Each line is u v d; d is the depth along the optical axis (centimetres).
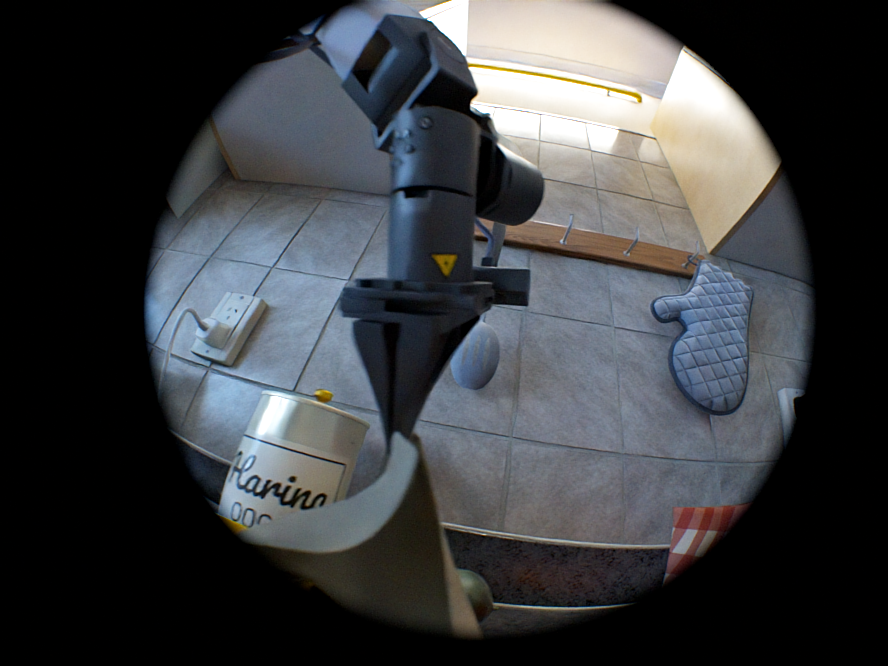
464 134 16.9
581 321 47.8
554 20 104.7
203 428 33.5
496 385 40.7
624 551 28.7
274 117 48.8
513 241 54.6
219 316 40.6
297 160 56.7
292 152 55.2
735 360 39.7
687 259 52.2
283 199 59.3
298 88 44.0
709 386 37.2
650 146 86.6
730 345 41.0
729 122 53.8
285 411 23.5
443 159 16.5
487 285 20.5
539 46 114.9
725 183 55.7
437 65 15.9
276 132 51.5
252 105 46.6
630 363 44.0
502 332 45.4
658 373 43.4
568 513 32.5
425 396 18.7
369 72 19.9
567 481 34.5
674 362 39.8
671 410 40.2
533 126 85.8
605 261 54.9
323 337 42.7
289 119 49.1
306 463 22.3
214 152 59.8
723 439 38.0
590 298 50.4
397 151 17.1
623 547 29.6
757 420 39.7
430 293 15.2
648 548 28.9
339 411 25.4
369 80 19.1
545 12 102.5
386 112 19.7
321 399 29.1
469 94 18.3
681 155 74.1
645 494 33.9
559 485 34.2
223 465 29.9
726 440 38.0
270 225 54.8
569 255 55.2
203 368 38.2
